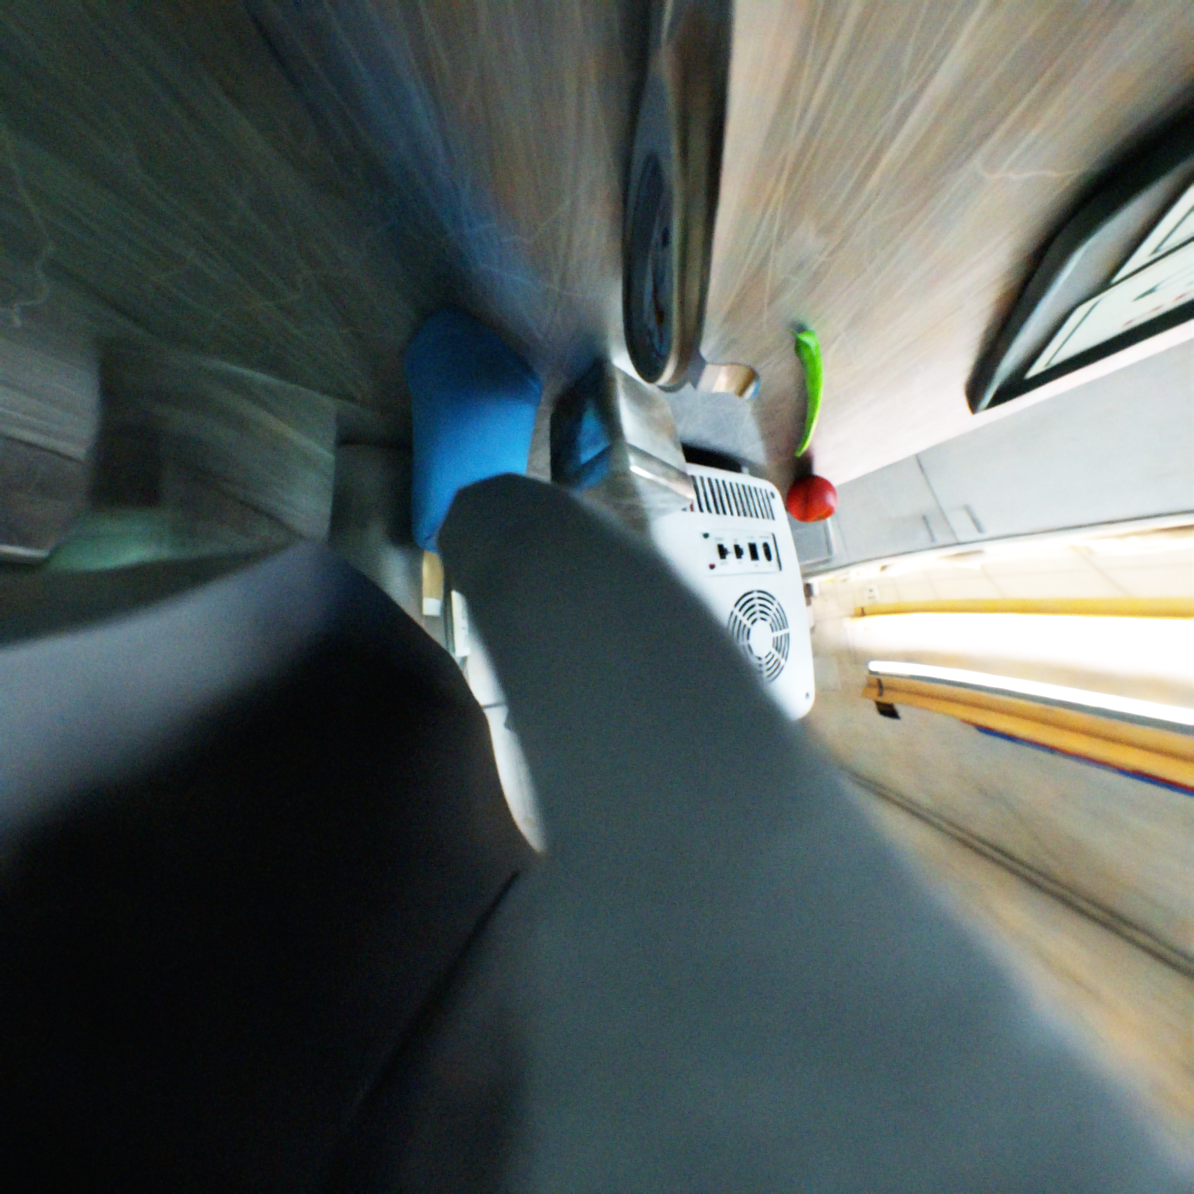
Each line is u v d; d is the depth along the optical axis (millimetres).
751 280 100
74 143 89
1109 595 1372
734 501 245
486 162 77
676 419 189
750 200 87
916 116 89
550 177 78
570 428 144
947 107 91
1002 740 1524
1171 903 1431
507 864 53
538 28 70
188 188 89
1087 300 152
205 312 108
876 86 84
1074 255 123
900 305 125
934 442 243
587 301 98
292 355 114
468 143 76
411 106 75
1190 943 1436
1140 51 100
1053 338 165
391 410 133
